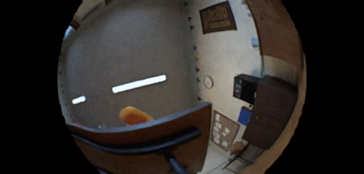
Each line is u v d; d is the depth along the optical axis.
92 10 0.539
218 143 2.308
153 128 0.203
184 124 0.240
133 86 2.406
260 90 0.776
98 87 1.942
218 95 2.130
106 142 0.141
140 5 2.008
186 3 2.188
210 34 1.904
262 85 0.745
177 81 3.031
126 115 0.406
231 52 1.567
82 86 1.523
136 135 0.186
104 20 1.558
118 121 2.369
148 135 0.200
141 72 2.512
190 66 2.946
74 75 1.136
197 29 2.226
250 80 1.012
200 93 2.782
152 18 2.305
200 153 0.323
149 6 2.146
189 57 2.880
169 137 0.212
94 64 1.767
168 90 2.958
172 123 0.223
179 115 0.230
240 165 1.170
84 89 1.594
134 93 2.518
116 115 2.324
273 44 0.476
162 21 2.453
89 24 1.130
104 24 1.618
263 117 0.709
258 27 0.585
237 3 0.983
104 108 2.096
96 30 1.500
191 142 0.272
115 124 2.319
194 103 3.218
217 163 1.874
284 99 0.387
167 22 2.523
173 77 2.950
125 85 2.299
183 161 0.291
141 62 2.461
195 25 2.243
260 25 0.545
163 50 2.662
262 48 0.642
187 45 2.817
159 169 0.249
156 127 0.206
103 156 0.108
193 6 2.038
